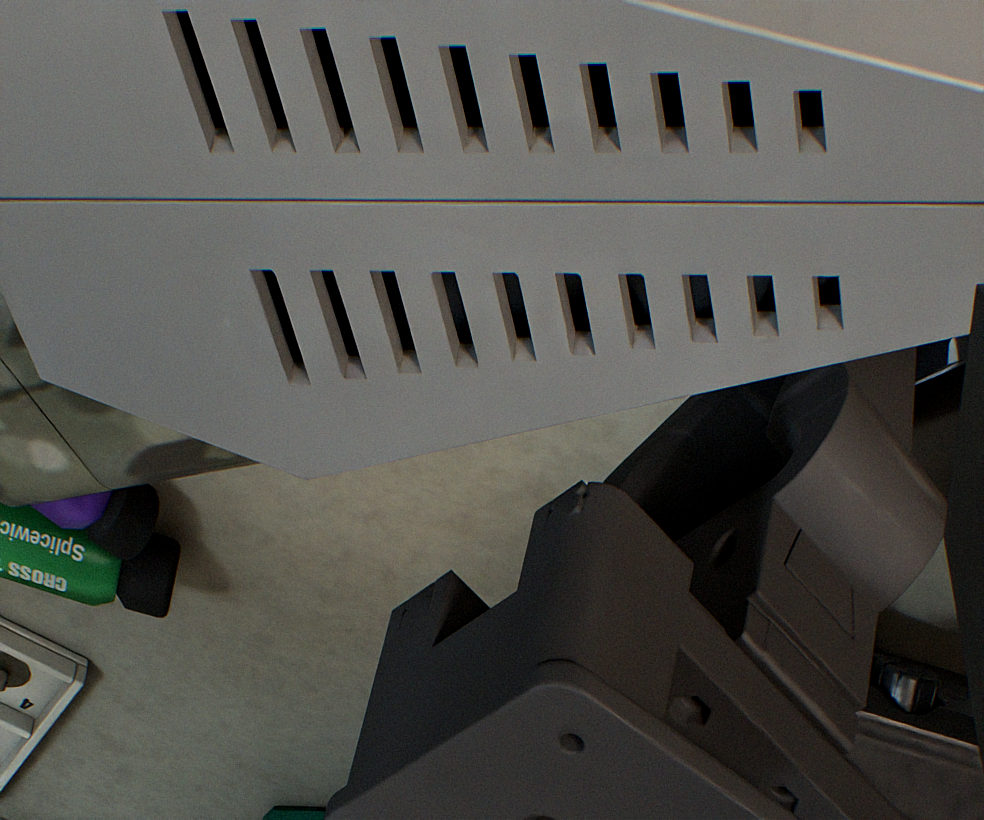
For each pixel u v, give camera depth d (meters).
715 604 0.300
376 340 0.239
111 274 0.238
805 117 0.230
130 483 0.385
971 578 0.108
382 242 0.228
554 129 0.214
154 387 0.251
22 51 0.218
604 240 0.223
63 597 0.718
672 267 0.224
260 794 0.784
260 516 0.671
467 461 0.637
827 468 0.301
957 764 0.620
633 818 0.282
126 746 0.776
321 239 0.229
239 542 0.682
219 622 0.714
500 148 0.217
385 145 0.219
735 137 0.213
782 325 0.228
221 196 0.227
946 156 0.208
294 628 0.709
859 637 0.306
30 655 0.732
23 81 0.221
